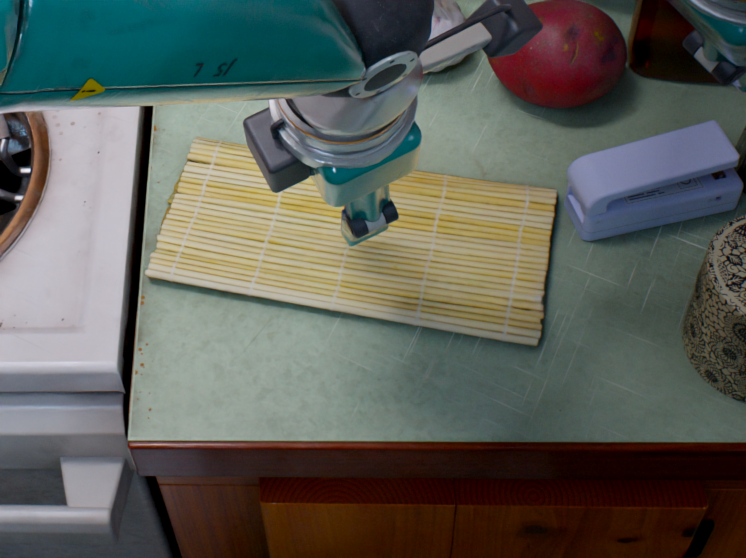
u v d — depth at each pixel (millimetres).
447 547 818
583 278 747
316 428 707
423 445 692
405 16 461
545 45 798
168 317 772
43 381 756
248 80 417
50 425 777
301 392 724
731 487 766
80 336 757
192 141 867
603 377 702
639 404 688
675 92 832
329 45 434
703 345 678
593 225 750
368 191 598
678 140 742
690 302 700
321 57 434
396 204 793
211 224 805
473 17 597
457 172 814
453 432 693
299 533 819
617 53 801
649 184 729
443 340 733
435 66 585
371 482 786
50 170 859
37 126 884
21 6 335
